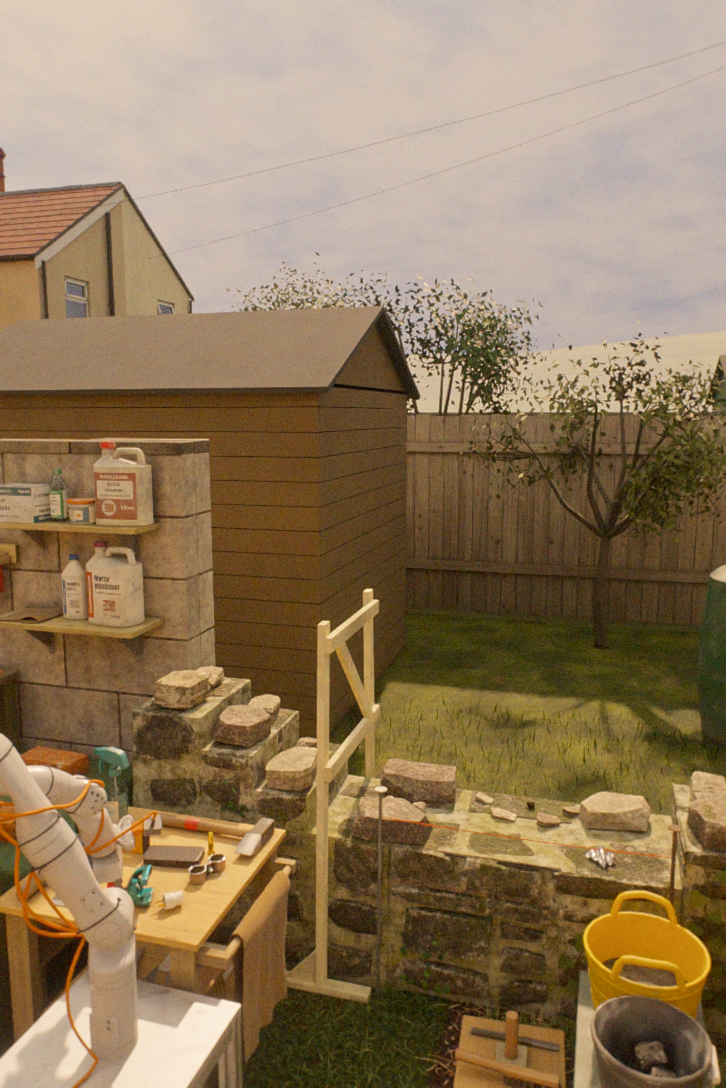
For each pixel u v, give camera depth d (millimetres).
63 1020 1788
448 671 5541
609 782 3868
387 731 4494
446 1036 2287
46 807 1580
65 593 2951
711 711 4331
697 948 1985
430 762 4093
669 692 5117
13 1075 1640
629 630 6583
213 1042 1725
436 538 7022
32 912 1584
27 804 1561
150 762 2633
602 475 6560
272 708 2780
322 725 2362
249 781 2533
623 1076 1644
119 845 1912
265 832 2303
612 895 2240
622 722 4620
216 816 2577
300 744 2757
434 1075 2153
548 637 6380
